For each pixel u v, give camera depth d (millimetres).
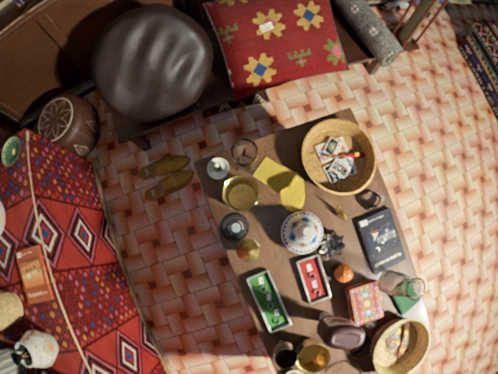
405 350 832
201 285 1416
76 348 733
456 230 1459
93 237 1195
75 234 1044
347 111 996
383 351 837
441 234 1456
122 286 1280
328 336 645
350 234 920
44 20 917
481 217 1471
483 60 1522
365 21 1193
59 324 746
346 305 878
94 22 1117
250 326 1378
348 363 838
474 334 1328
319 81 1615
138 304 1375
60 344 732
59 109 1273
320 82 1614
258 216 931
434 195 1497
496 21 1194
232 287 1415
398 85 1621
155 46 977
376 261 888
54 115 1266
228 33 1079
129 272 1425
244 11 1037
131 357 1028
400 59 1659
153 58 1003
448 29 1735
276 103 1588
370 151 926
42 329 739
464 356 1301
